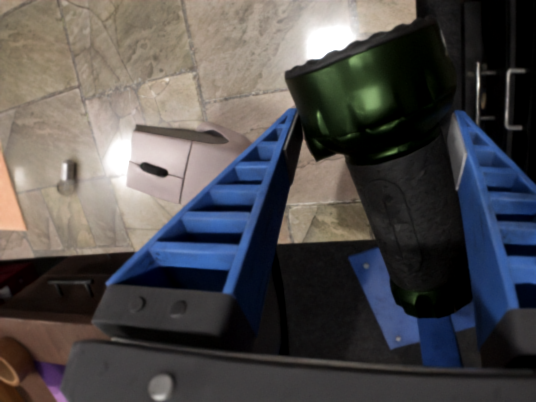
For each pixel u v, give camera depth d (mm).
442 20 893
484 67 870
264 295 118
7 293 1465
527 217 110
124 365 73
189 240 118
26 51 334
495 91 681
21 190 426
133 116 359
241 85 331
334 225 387
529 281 94
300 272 1348
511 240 101
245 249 99
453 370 82
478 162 118
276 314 1277
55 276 820
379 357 1492
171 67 330
